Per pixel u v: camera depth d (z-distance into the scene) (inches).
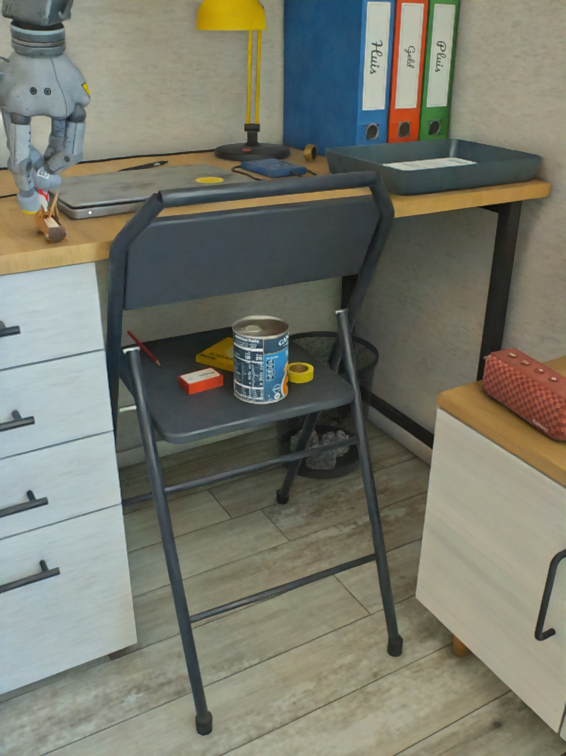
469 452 41.69
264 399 45.10
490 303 56.42
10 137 32.70
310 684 48.08
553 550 37.48
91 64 55.93
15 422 37.50
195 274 40.18
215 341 53.83
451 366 66.58
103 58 56.20
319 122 59.95
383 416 77.29
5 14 30.77
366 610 54.30
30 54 31.40
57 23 31.36
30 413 39.24
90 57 55.70
